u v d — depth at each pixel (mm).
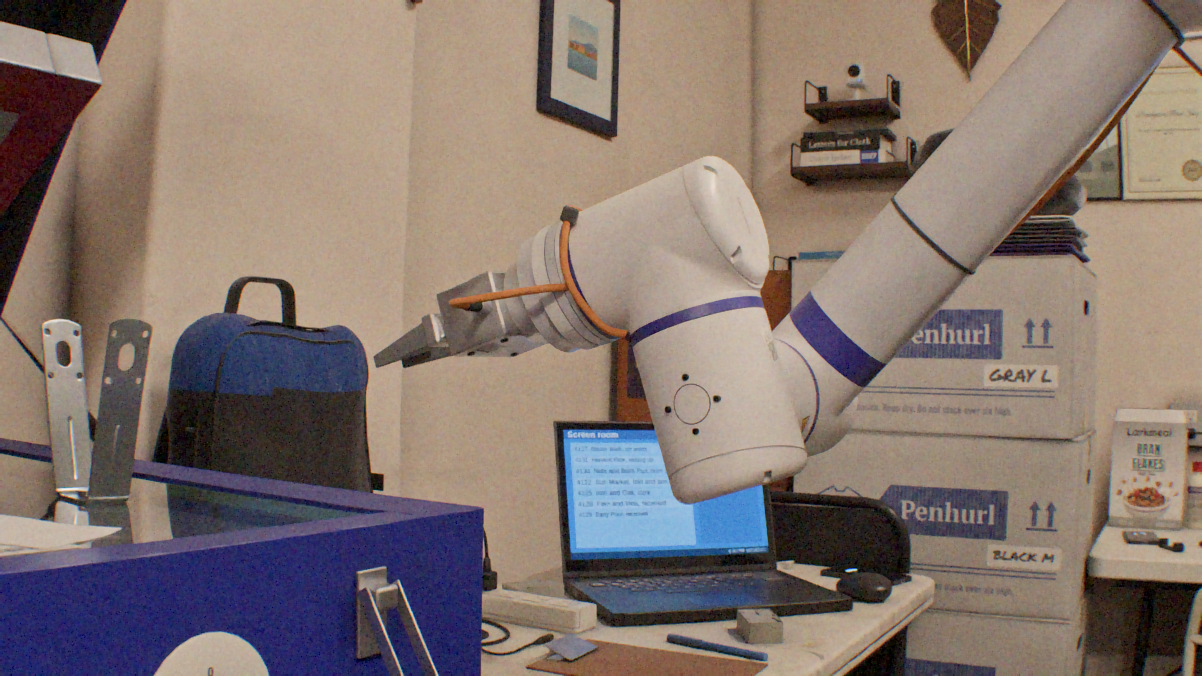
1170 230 2475
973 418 1939
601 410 2372
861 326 824
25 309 1211
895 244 809
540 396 2169
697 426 740
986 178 775
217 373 1086
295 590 558
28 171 711
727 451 731
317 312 1415
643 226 767
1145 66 736
